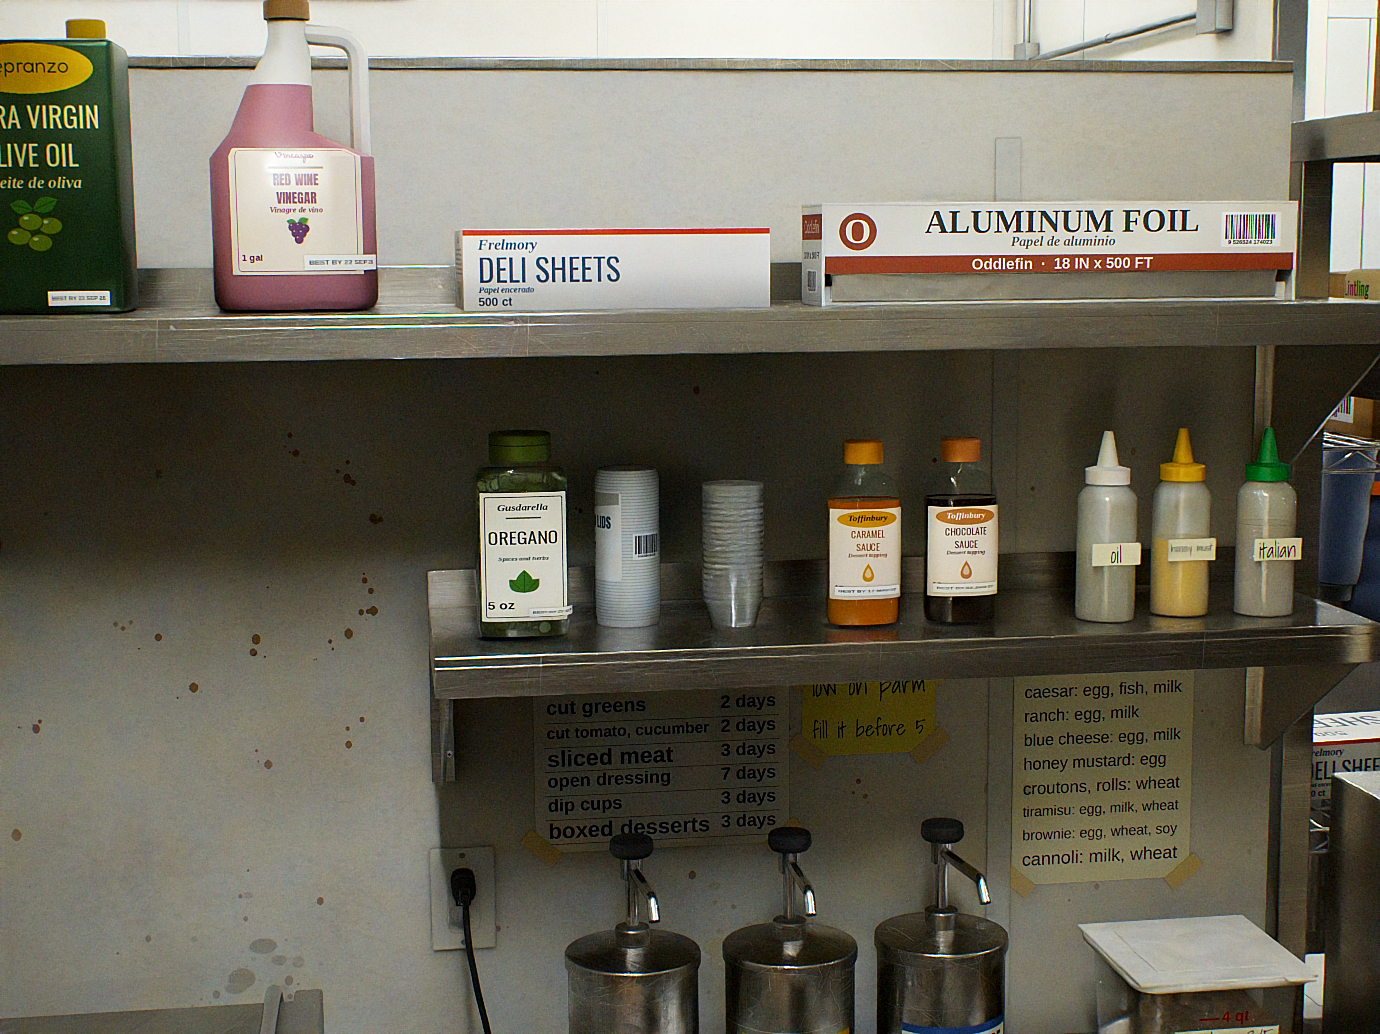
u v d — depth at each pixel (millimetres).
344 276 1902
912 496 2239
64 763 2144
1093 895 2334
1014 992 2336
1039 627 2040
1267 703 2290
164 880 2176
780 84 2156
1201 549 2078
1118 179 2224
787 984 2086
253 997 2207
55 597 2119
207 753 2164
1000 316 1917
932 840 2147
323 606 2161
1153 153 2226
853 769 2271
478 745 2206
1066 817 2315
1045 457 2255
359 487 2149
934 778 2287
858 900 2293
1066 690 2294
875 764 2274
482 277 1901
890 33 6252
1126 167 2223
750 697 2242
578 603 2195
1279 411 2238
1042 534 2266
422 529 2165
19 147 1867
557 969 2253
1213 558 2081
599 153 2139
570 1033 2124
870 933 2301
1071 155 2213
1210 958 2117
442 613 2143
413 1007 2235
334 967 2216
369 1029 2231
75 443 2101
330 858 2199
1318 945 4806
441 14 6050
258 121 1886
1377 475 4557
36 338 1793
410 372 2141
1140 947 2152
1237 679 2324
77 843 2157
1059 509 2265
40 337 1793
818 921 2290
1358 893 2310
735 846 2264
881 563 2032
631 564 2047
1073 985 2346
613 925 2256
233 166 1869
